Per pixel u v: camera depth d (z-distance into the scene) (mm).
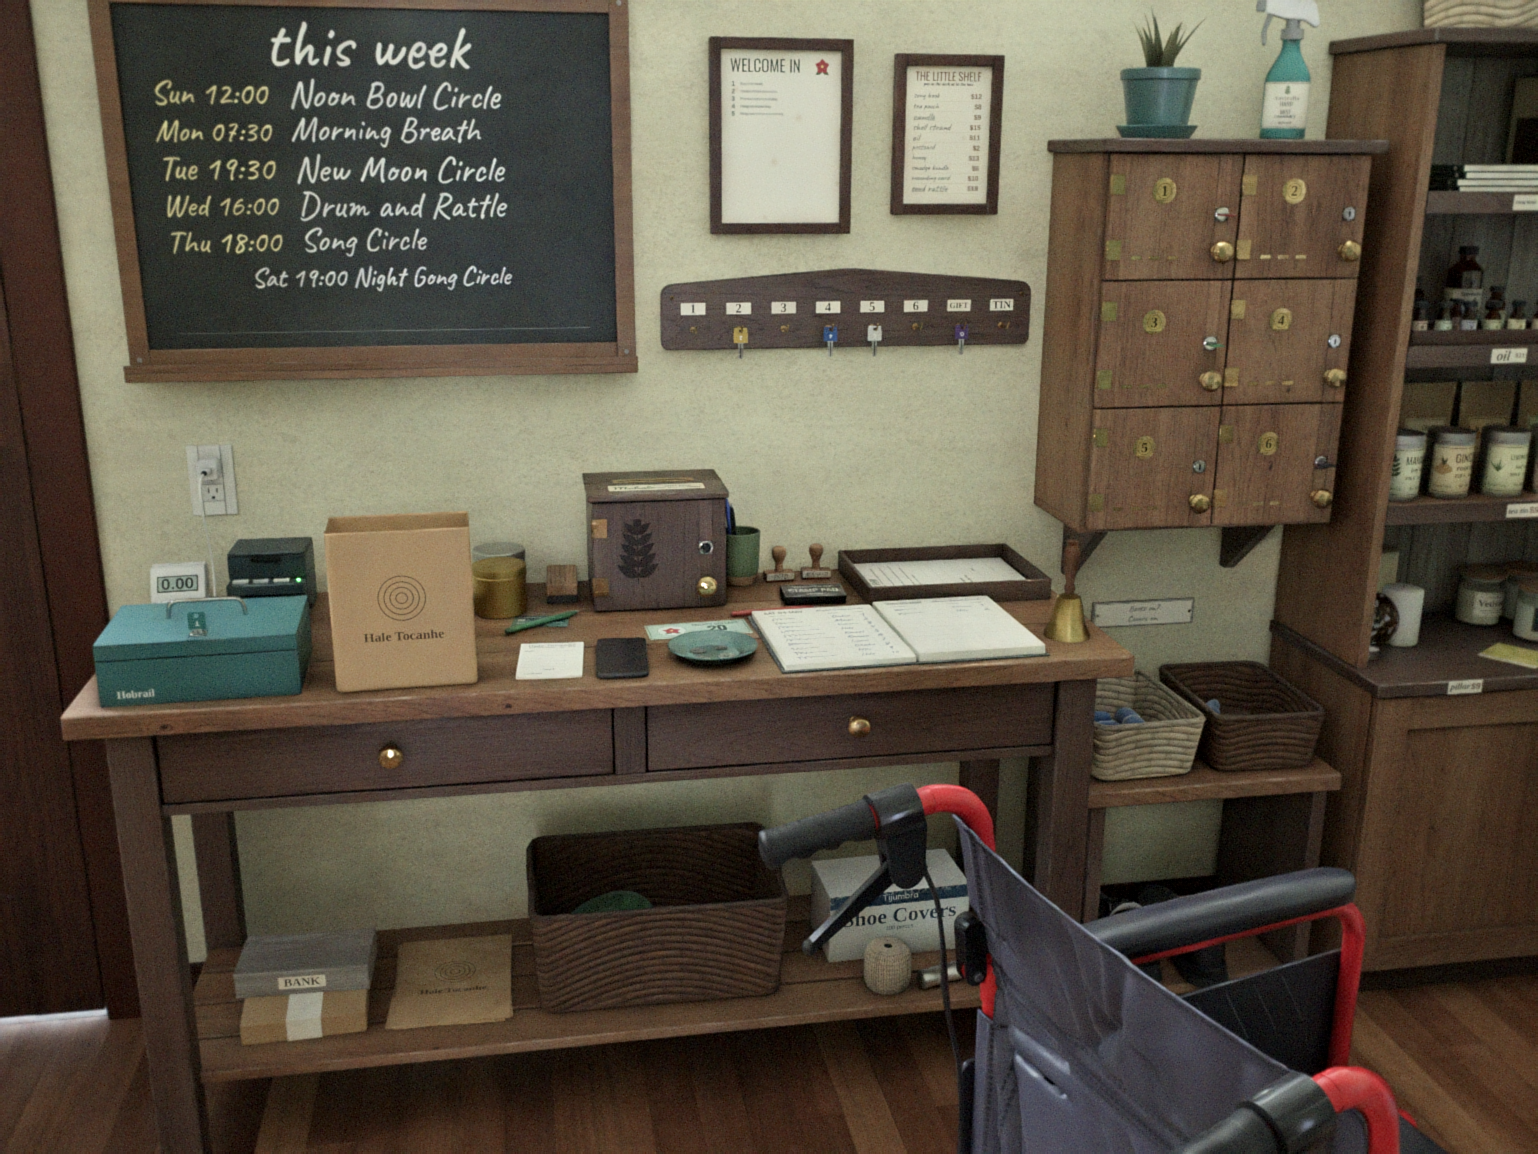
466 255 2282
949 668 2054
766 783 2643
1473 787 2499
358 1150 2202
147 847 1955
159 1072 2049
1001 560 2550
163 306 2225
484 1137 2232
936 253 2427
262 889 2529
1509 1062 2429
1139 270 2256
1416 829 2502
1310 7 2281
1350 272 2319
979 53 2348
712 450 2453
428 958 2400
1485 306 2616
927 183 2382
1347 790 2508
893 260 2417
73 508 2281
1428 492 2470
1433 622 2712
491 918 2621
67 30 2110
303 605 2030
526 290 2313
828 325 2407
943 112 2355
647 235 2336
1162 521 2382
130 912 1976
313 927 2565
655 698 1988
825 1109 2301
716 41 2252
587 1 2205
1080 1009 1141
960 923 1293
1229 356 2322
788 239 2377
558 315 2333
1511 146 2510
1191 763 2450
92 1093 2332
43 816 2427
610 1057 2431
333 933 2331
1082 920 2467
